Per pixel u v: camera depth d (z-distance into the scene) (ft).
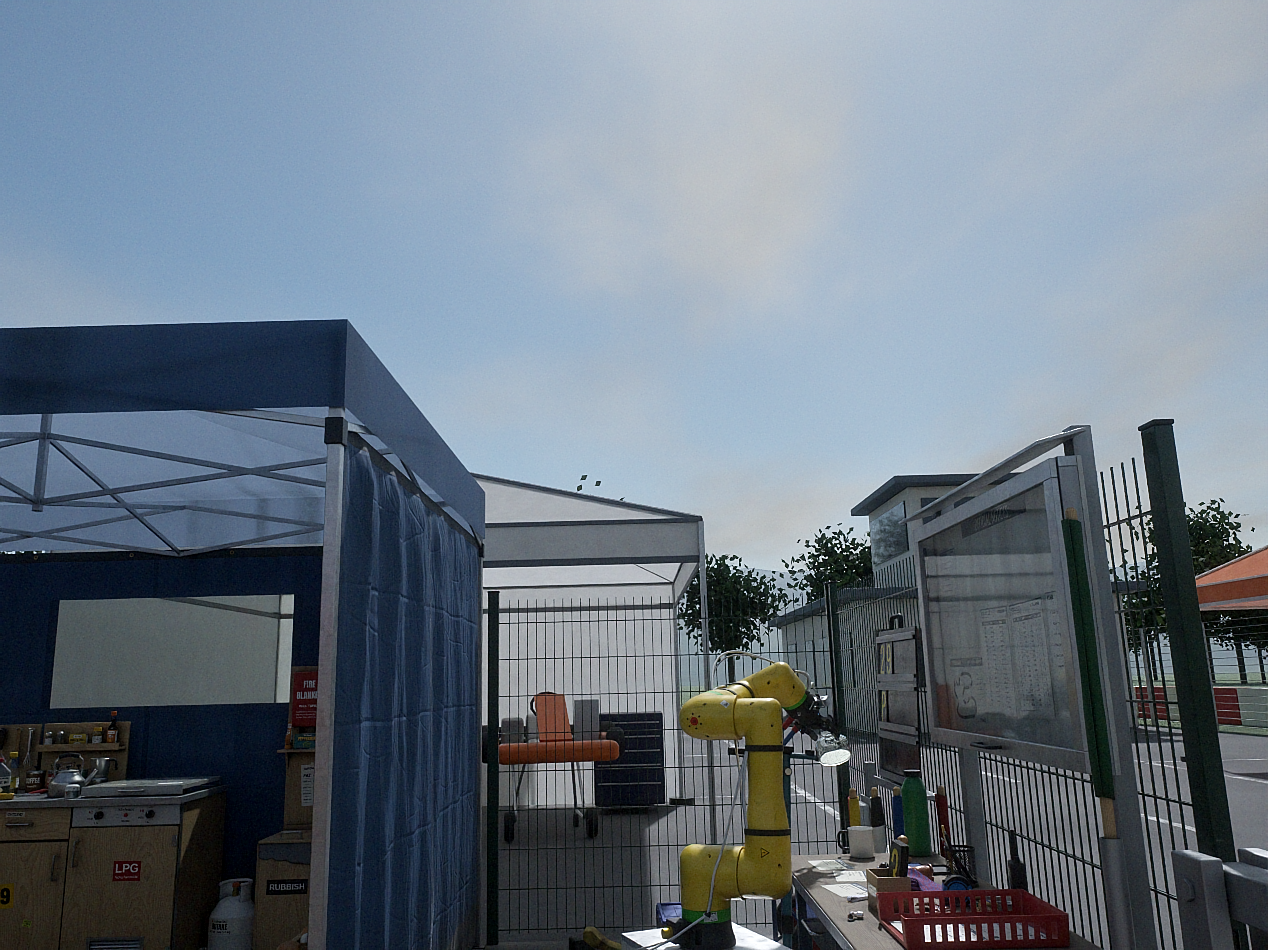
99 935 14.970
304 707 17.221
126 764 17.189
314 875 8.548
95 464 16.321
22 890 15.113
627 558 21.994
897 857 7.866
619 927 16.900
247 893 16.072
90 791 15.548
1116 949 6.099
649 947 8.604
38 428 15.578
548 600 36.513
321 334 9.557
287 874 15.655
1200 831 6.290
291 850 15.713
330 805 8.768
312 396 9.427
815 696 10.324
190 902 15.639
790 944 11.707
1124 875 6.161
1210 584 43.627
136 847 15.233
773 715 8.834
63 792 15.733
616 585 36.614
